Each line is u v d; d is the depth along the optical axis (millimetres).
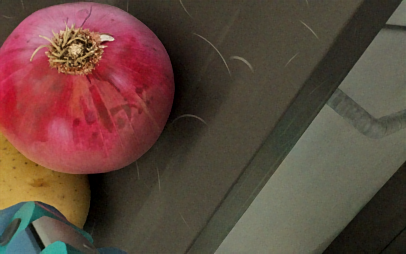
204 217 230
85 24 196
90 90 185
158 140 241
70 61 186
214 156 222
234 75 211
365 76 344
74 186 249
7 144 243
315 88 204
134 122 192
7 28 304
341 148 457
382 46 323
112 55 191
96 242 279
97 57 188
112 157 196
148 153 246
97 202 274
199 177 229
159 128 206
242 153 213
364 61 318
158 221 248
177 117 232
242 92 210
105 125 187
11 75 189
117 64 190
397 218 1104
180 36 225
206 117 222
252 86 206
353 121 295
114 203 266
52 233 80
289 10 192
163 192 244
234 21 208
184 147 232
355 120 294
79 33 191
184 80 227
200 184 229
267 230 482
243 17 205
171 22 228
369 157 611
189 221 236
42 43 190
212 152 223
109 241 272
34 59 188
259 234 468
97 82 186
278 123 203
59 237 77
